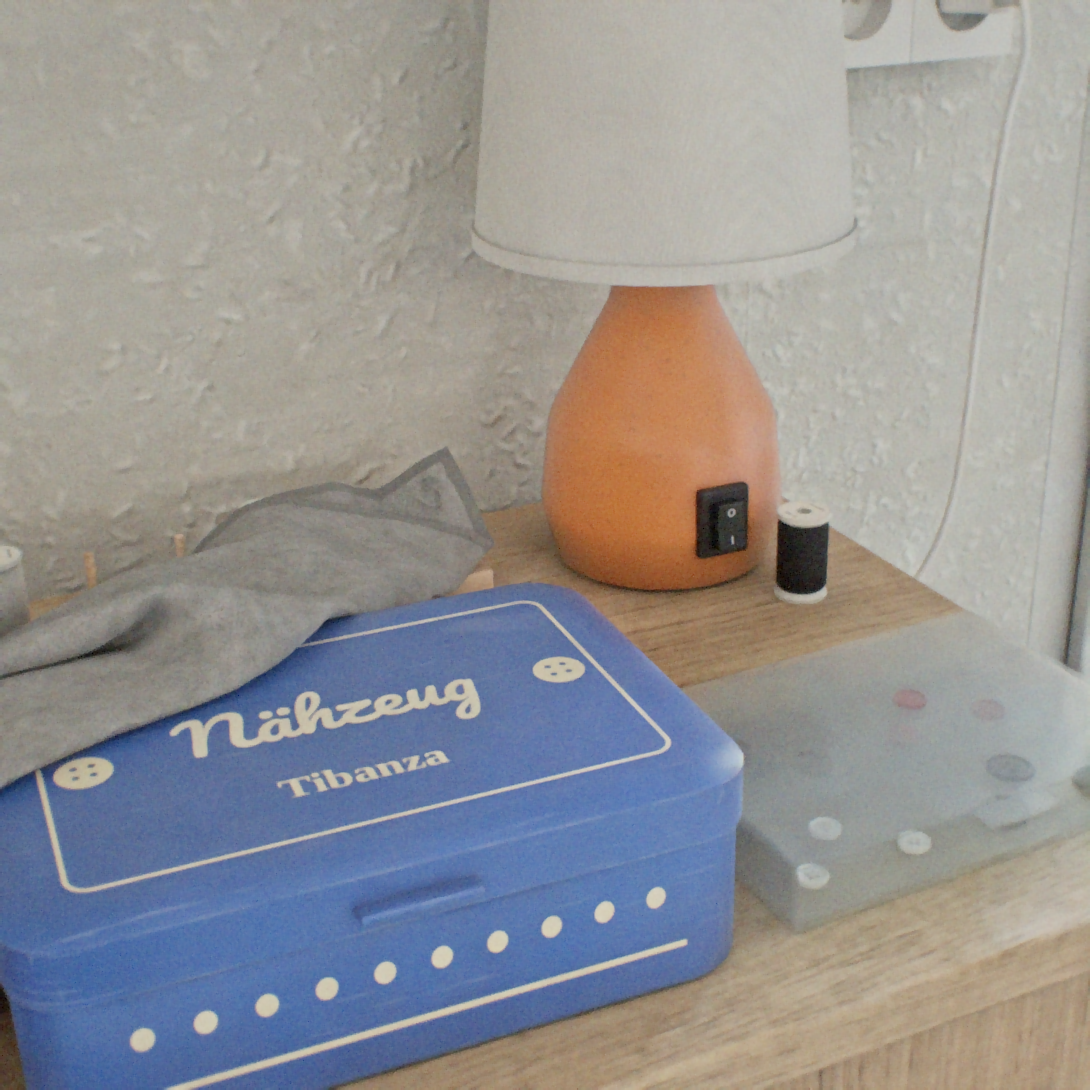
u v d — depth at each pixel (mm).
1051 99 948
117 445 787
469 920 460
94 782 481
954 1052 542
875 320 952
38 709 505
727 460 740
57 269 745
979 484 1034
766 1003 496
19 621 689
